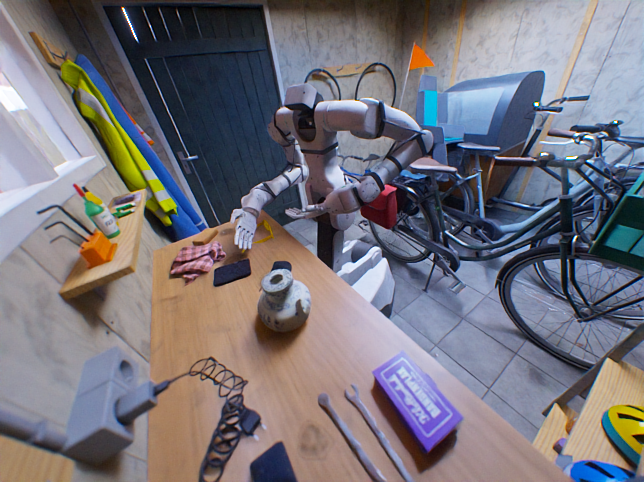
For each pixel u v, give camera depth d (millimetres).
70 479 240
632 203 651
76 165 672
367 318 568
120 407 315
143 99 1622
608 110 1615
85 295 438
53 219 449
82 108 893
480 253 1945
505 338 1315
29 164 476
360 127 721
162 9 1527
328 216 1069
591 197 1619
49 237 415
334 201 815
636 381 658
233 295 701
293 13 1920
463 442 353
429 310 1546
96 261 422
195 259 846
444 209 1931
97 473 293
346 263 1540
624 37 1440
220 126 2008
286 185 1131
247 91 2013
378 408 407
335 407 417
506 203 2095
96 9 1341
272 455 340
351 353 499
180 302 707
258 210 939
